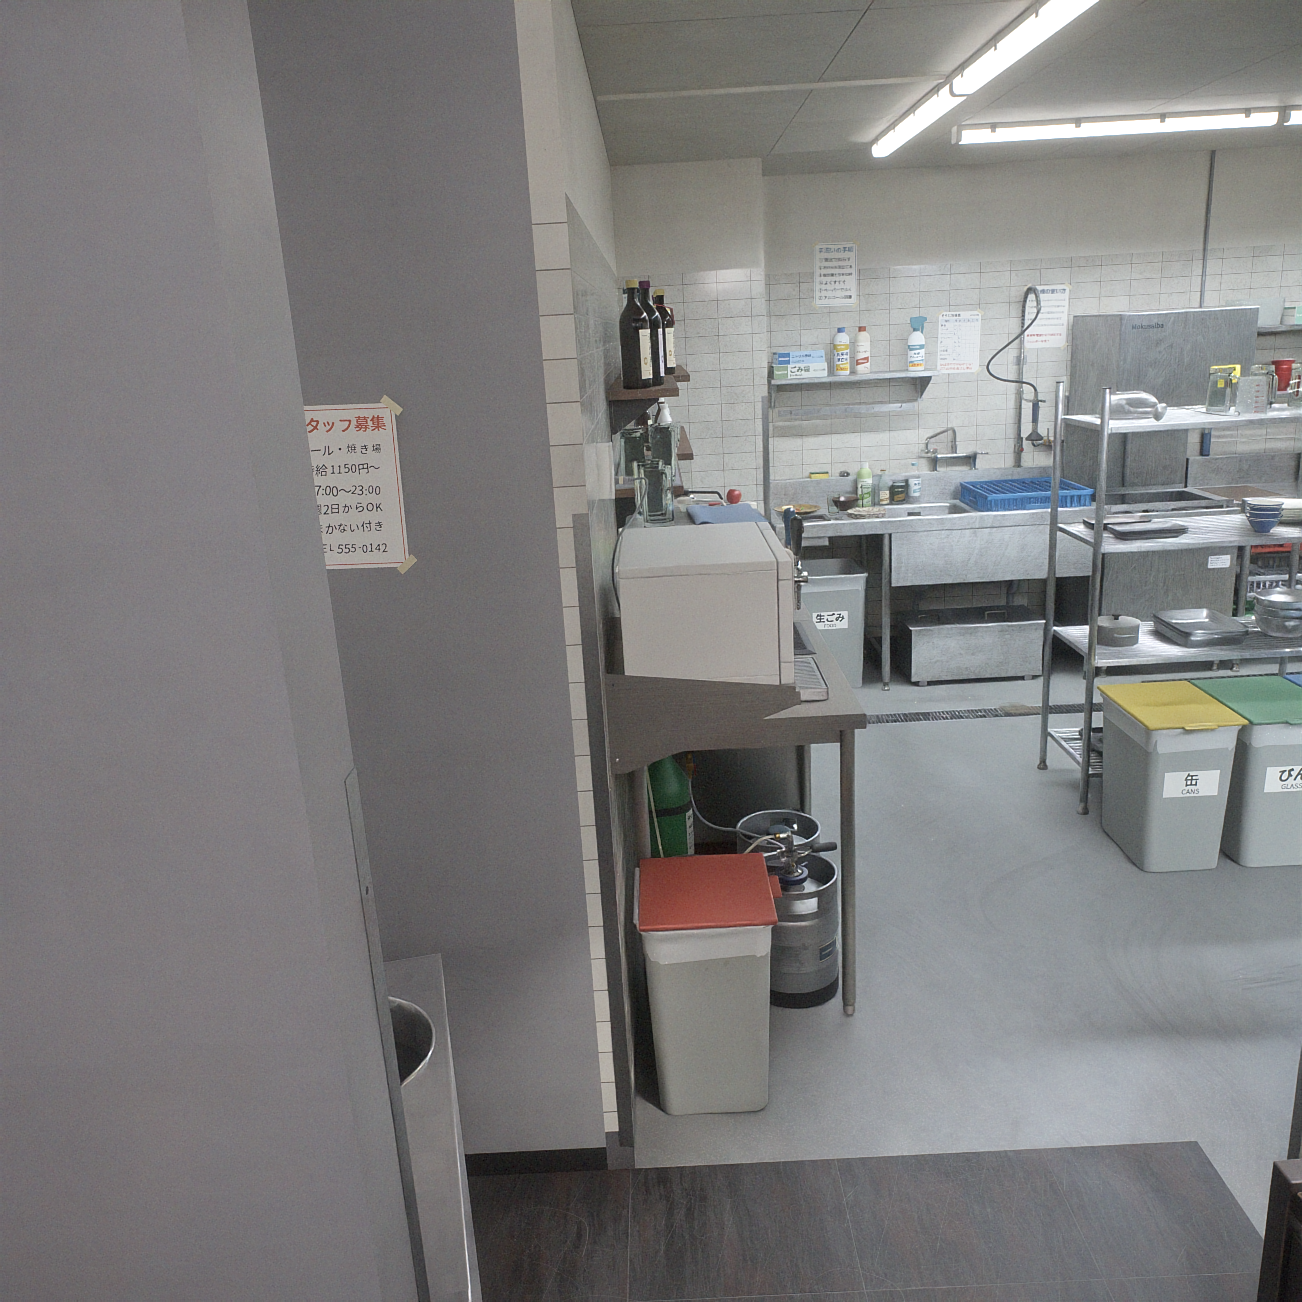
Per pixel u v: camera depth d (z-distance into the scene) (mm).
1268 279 5553
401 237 1911
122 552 705
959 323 5602
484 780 2192
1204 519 4130
